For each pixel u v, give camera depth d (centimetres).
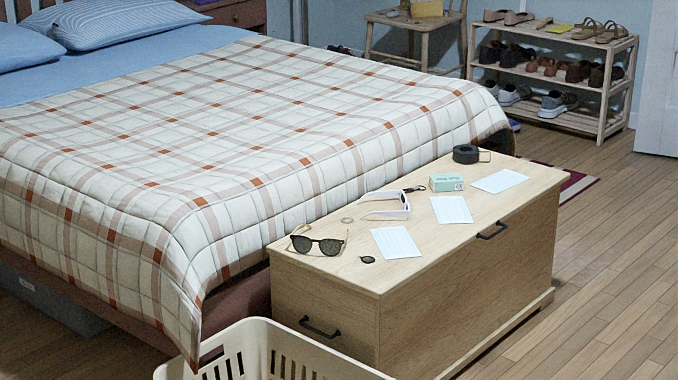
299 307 246.4
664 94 408.7
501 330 283.0
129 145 277.6
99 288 250.9
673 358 277.3
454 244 245.6
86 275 253.3
